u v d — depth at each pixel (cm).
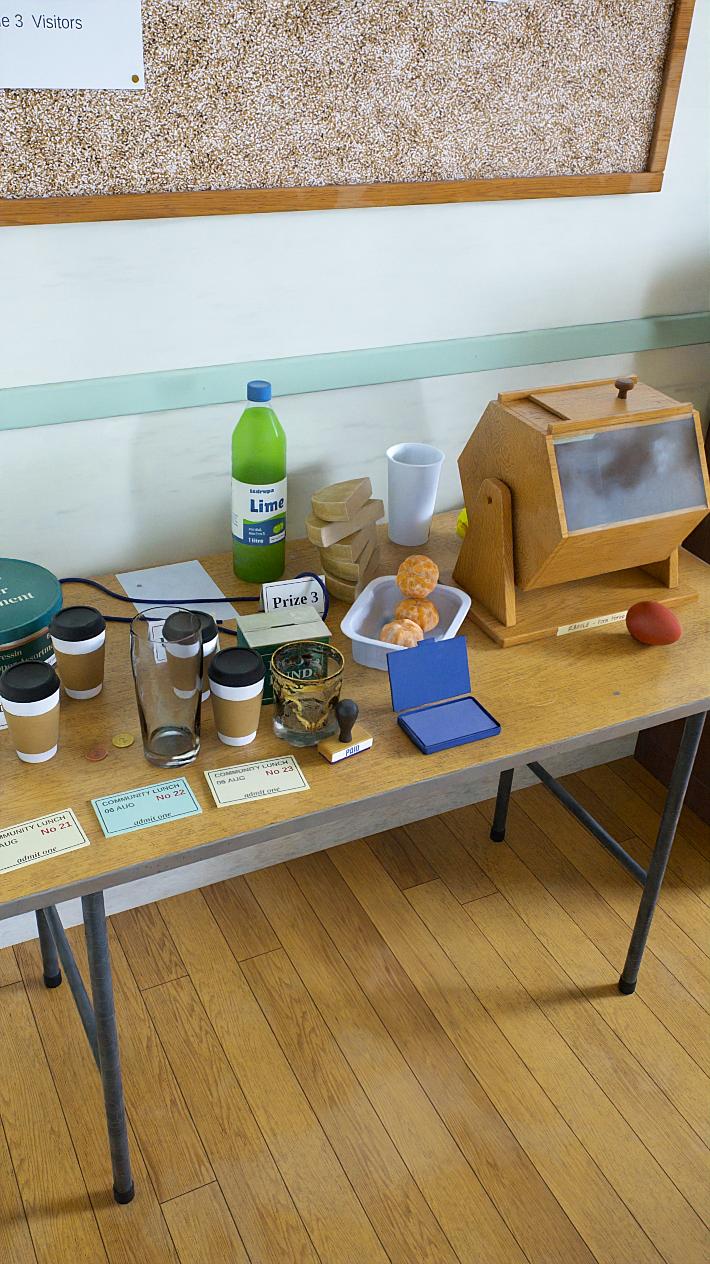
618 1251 152.5
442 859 215.9
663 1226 155.8
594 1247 152.8
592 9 155.4
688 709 142.4
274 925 199.5
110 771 125.0
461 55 150.2
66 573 163.6
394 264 162.7
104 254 143.4
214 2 133.2
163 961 191.3
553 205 169.9
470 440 156.0
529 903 207.1
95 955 128.3
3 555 157.7
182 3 131.7
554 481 140.4
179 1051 176.2
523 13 151.1
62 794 121.3
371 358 166.7
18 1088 169.2
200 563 166.9
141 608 155.1
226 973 189.8
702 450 150.2
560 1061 178.1
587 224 174.3
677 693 143.7
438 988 189.3
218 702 126.0
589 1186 160.3
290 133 145.0
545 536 144.3
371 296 163.6
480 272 169.9
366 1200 156.9
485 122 156.6
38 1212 153.2
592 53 158.7
